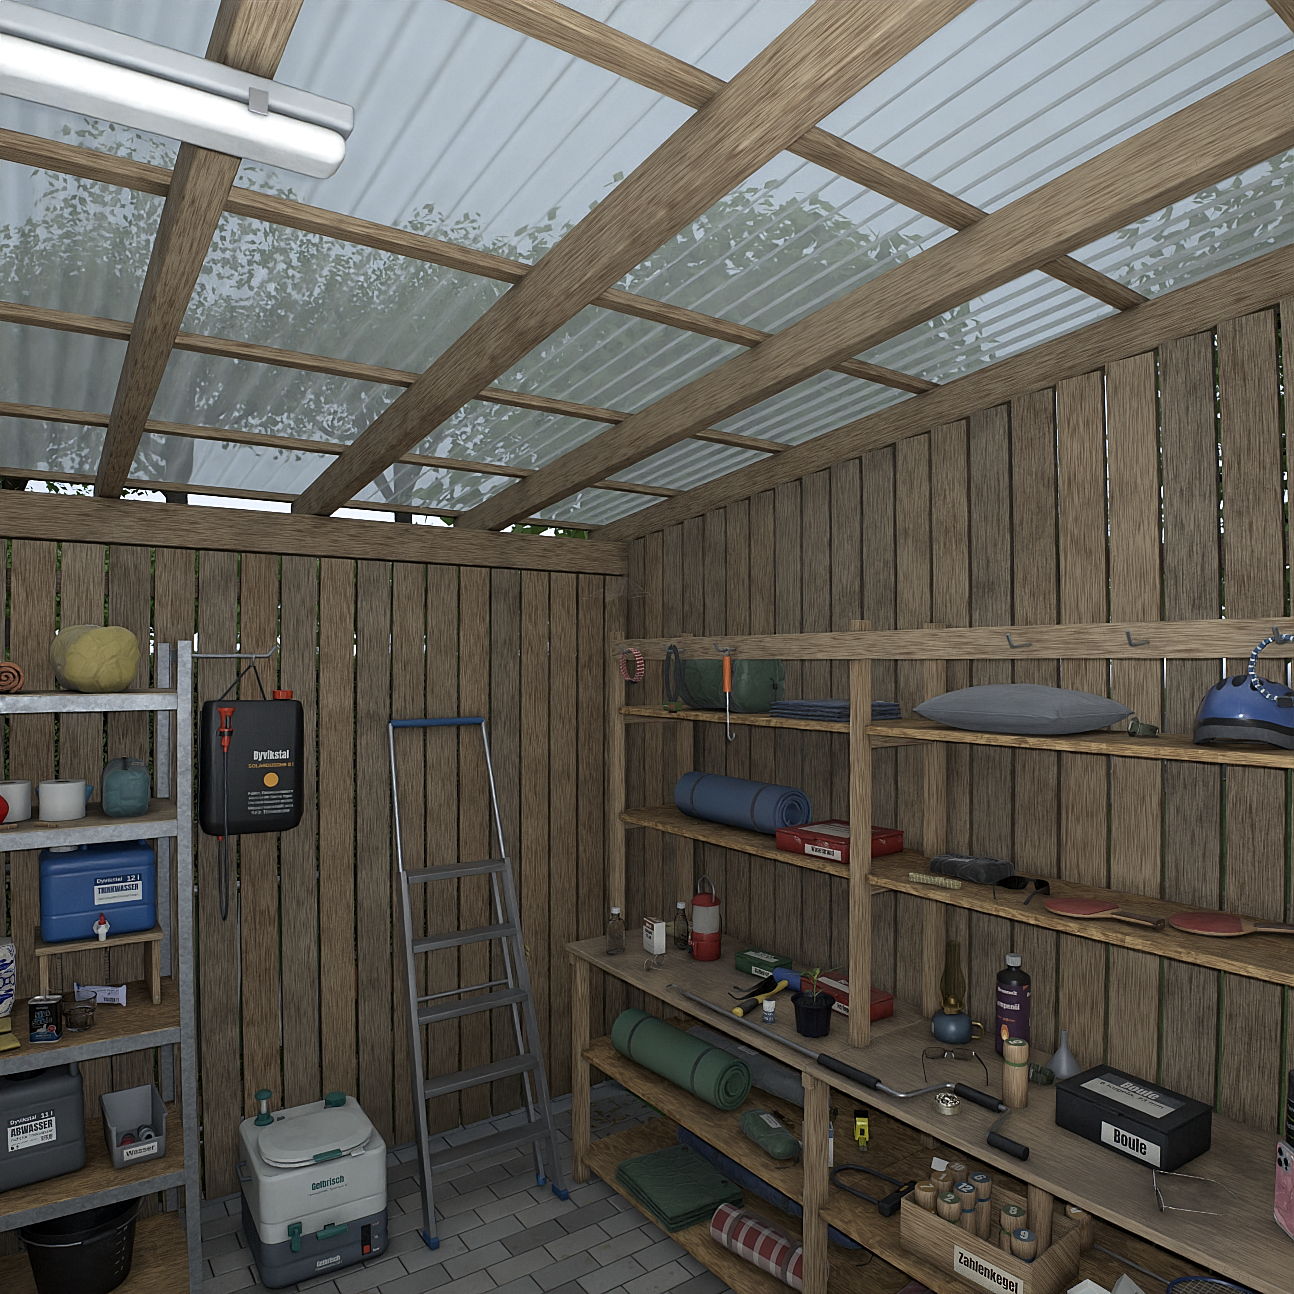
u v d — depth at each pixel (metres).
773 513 3.091
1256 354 1.856
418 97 1.324
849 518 2.804
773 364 2.169
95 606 2.667
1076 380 2.193
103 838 2.248
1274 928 1.694
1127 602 2.088
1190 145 1.374
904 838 2.617
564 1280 2.570
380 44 1.208
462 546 3.400
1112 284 2.007
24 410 2.316
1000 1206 2.034
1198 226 1.808
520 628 3.531
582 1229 2.818
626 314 2.109
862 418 2.796
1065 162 1.569
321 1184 2.561
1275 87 1.269
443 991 3.304
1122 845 2.089
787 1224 2.686
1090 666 2.161
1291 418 1.802
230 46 1.009
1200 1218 1.505
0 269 1.703
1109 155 1.484
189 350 2.044
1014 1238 1.806
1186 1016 1.956
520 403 2.514
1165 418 2.015
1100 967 2.124
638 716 3.262
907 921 2.603
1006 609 2.352
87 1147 2.416
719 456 3.219
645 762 3.694
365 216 1.664
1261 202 1.712
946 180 1.650
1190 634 1.609
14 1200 2.146
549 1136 3.035
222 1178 2.837
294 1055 2.984
